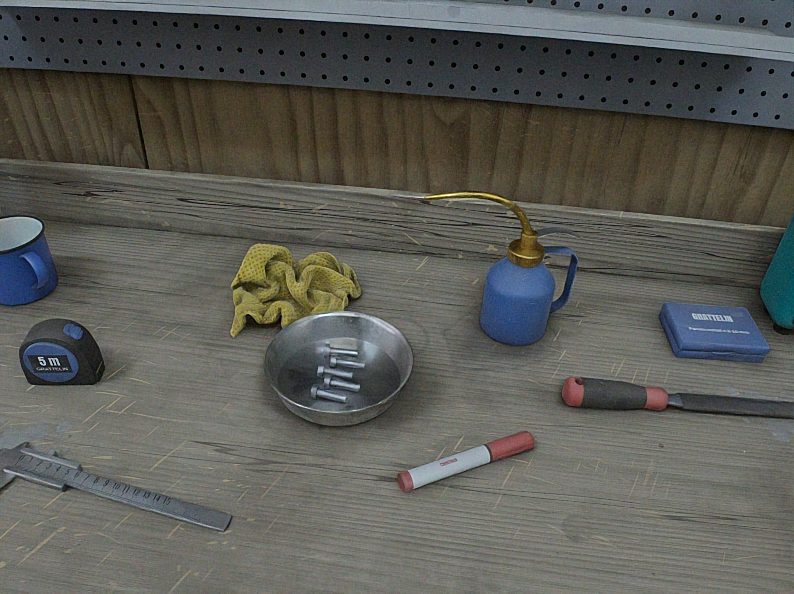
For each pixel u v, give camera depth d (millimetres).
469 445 604
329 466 577
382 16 606
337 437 605
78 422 604
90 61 765
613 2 661
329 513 537
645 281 840
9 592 465
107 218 888
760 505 558
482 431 618
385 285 808
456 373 683
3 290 726
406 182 842
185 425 608
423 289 804
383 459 586
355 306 770
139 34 739
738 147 761
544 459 593
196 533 516
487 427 623
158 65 759
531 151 796
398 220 837
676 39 586
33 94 824
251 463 576
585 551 517
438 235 844
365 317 691
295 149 832
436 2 669
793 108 703
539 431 621
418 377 676
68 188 865
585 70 707
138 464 568
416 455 591
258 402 637
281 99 793
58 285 779
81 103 825
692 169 785
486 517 540
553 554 514
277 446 593
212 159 854
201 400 635
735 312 752
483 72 722
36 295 747
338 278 759
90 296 764
